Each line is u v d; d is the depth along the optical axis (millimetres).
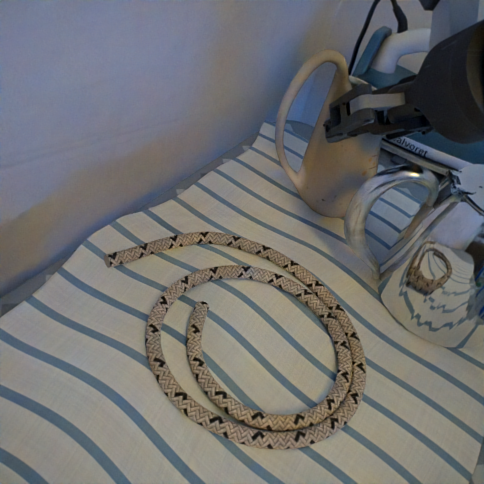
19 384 347
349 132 429
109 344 384
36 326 381
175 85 568
